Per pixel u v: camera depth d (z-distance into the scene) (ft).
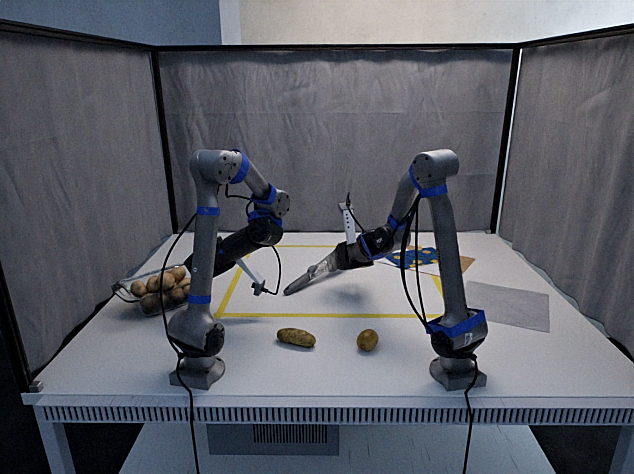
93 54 4.080
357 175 5.852
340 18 5.541
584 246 4.065
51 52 3.450
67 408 2.946
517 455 4.572
